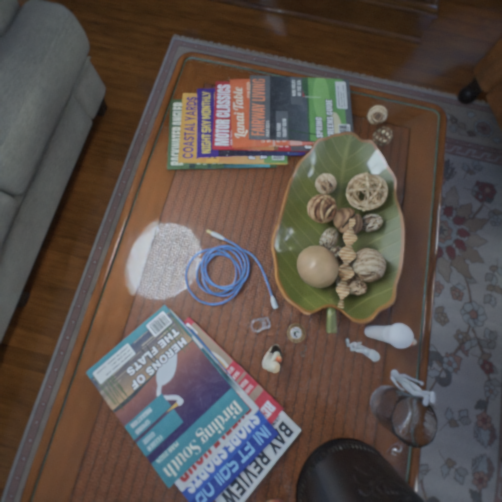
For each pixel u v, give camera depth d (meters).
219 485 0.565
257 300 0.678
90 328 0.652
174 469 0.561
